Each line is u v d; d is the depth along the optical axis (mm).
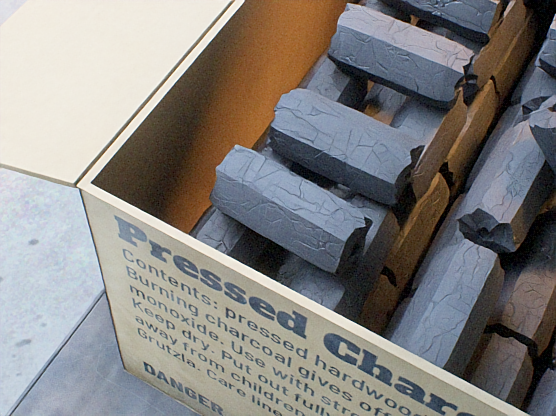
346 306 405
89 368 521
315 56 582
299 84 529
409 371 331
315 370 375
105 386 515
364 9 461
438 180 482
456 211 480
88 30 446
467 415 332
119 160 382
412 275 502
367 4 511
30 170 378
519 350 427
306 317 344
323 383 380
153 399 512
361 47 454
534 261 455
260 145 491
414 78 448
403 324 408
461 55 445
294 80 563
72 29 452
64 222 766
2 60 450
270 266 447
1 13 906
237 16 431
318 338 352
